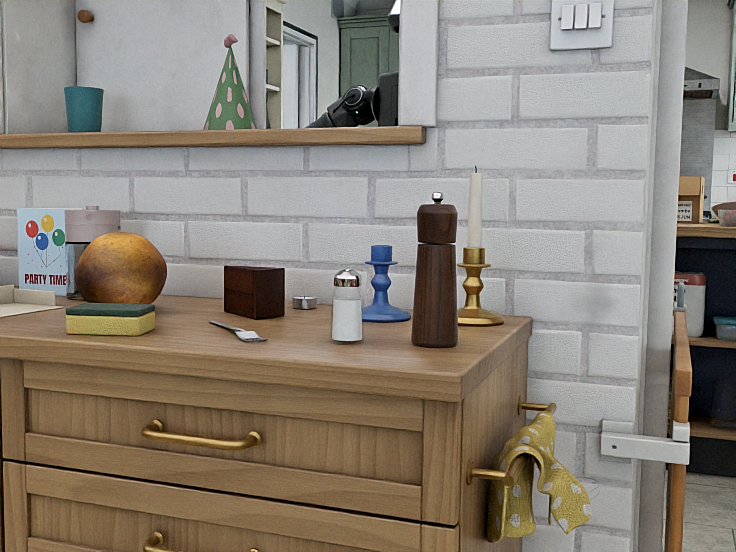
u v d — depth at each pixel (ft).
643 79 3.832
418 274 3.195
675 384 3.858
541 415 3.585
